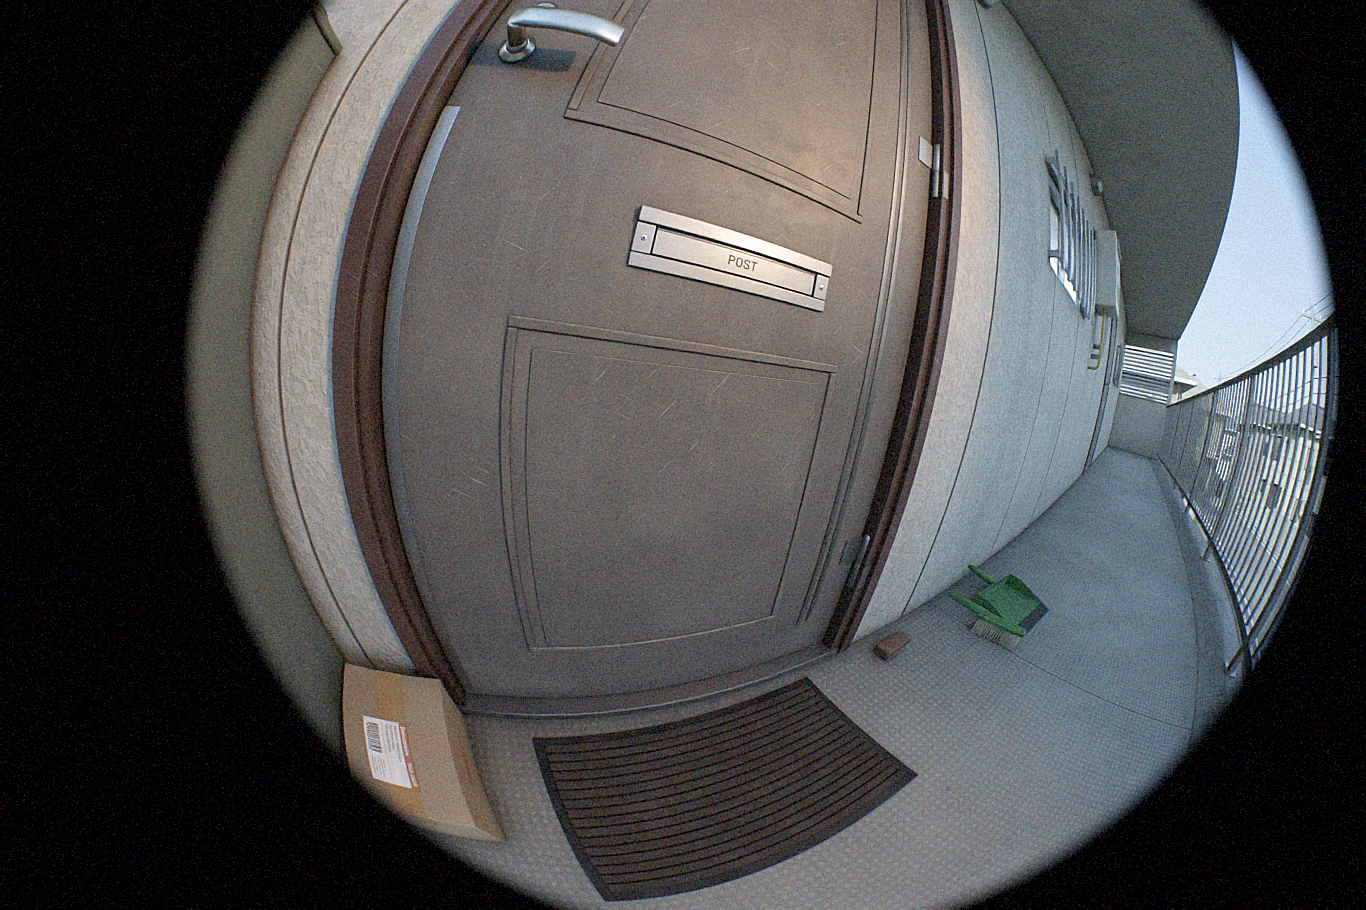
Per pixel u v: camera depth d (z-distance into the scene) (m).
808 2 0.385
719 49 0.345
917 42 0.526
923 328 0.593
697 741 0.372
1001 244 0.724
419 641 0.224
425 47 0.144
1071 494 1.971
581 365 0.348
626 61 0.296
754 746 0.377
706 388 0.426
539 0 0.210
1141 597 0.630
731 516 0.476
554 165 0.294
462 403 0.286
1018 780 0.193
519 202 0.284
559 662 0.367
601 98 0.296
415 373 0.253
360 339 0.194
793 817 0.223
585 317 0.344
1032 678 0.475
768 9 0.358
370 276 0.191
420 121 0.180
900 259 0.565
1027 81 0.848
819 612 0.633
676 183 0.365
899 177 0.539
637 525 0.407
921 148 0.557
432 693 0.190
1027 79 0.850
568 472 0.355
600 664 0.403
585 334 0.344
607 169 0.323
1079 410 1.704
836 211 0.480
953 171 0.566
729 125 0.378
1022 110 0.796
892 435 0.626
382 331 0.226
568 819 0.137
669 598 0.446
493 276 0.286
